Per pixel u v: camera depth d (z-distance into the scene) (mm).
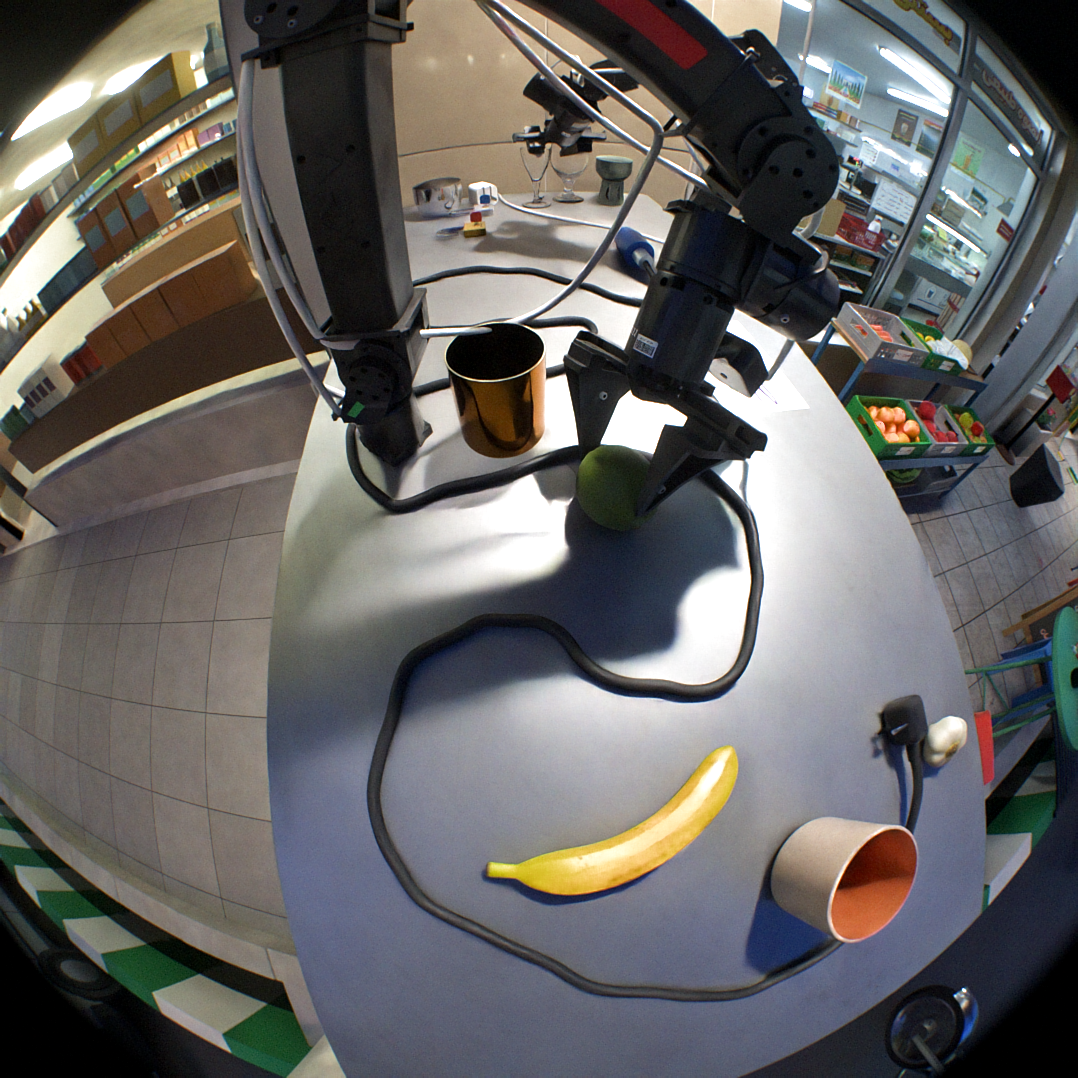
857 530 324
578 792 229
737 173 134
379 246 184
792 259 177
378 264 193
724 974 149
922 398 1691
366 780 228
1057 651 516
